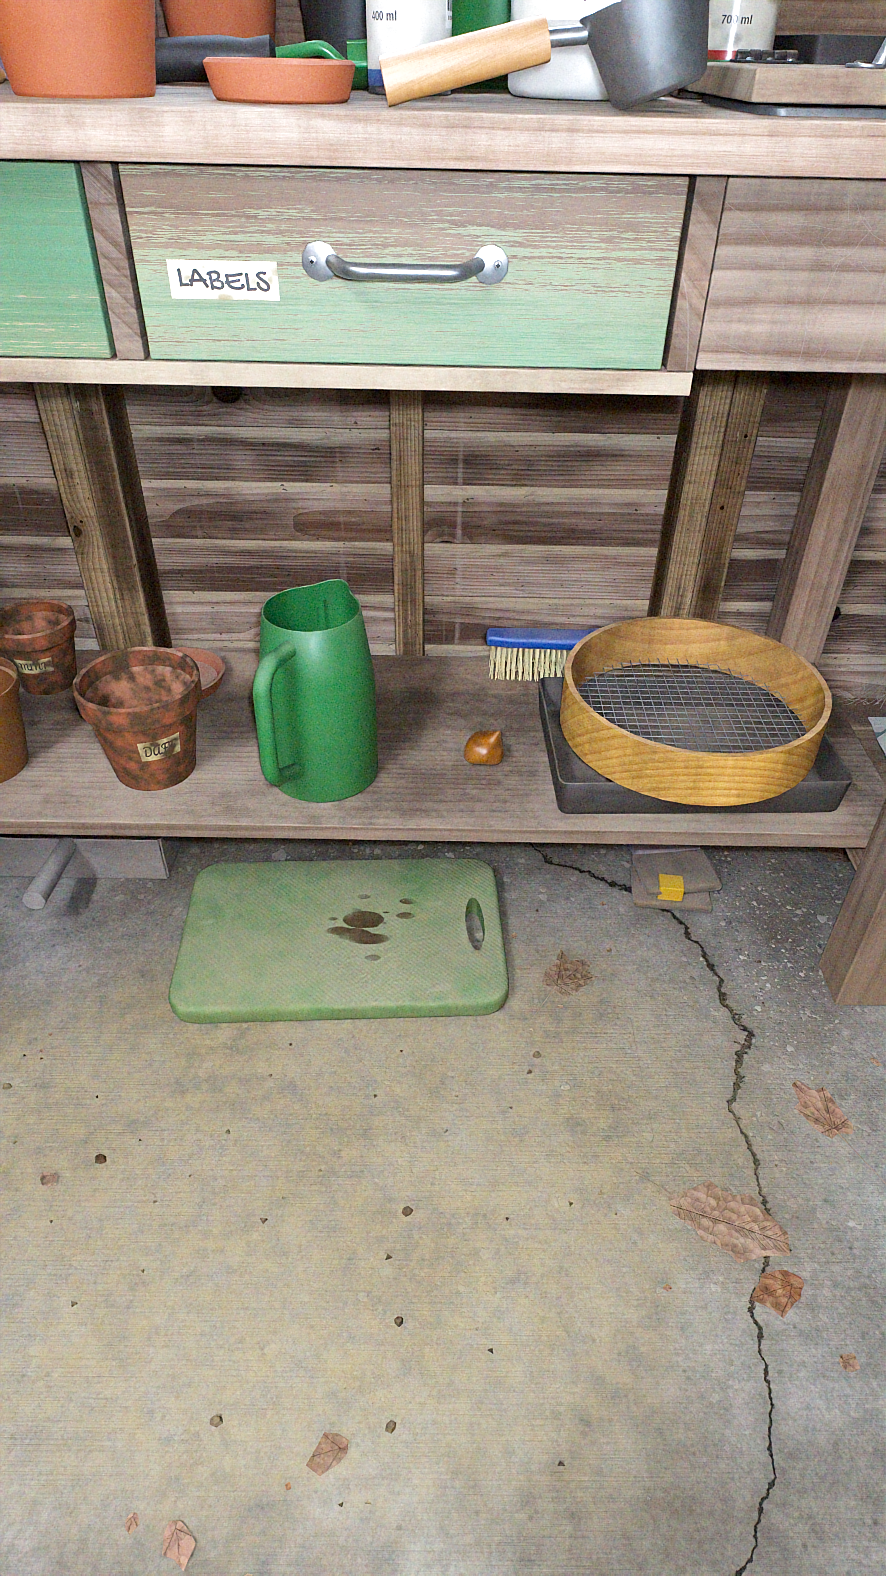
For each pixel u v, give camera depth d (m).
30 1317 0.824
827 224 0.614
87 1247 0.872
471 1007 1.071
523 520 1.374
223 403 1.272
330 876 1.225
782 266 0.630
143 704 1.101
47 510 1.367
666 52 0.553
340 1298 0.841
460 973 1.101
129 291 0.641
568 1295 0.847
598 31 0.558
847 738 1.176
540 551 1.401
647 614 1.459
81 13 0.566
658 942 1.184
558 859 1.302
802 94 0.576
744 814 1.055
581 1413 0.773
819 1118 0.989
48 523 1.381
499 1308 0.837
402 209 0.610
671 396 1.263
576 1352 0.810
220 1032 1.064
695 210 0.610
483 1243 0.882
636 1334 0.822
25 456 1.318
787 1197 0.923
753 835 1.033
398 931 1.151
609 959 1.160
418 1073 1.026
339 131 0.552
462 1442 0.756
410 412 1.185
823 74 0.570
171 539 1.391
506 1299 0.843
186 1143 0.956
